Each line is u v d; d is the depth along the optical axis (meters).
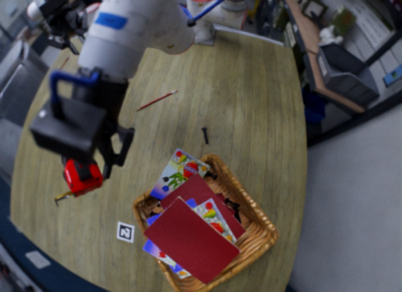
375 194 0.437
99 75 0.120
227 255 0.272
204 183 0.336
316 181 0.968
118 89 0.153
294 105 0.591
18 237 0.409
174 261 0.259
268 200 0.493
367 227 0.425
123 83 0.163
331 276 0.507
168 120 0.540
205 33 0.590
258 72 0.619
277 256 0.444
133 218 0.454
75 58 0.610
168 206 0.314
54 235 0.393
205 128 0.523
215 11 0.460
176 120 0.542
